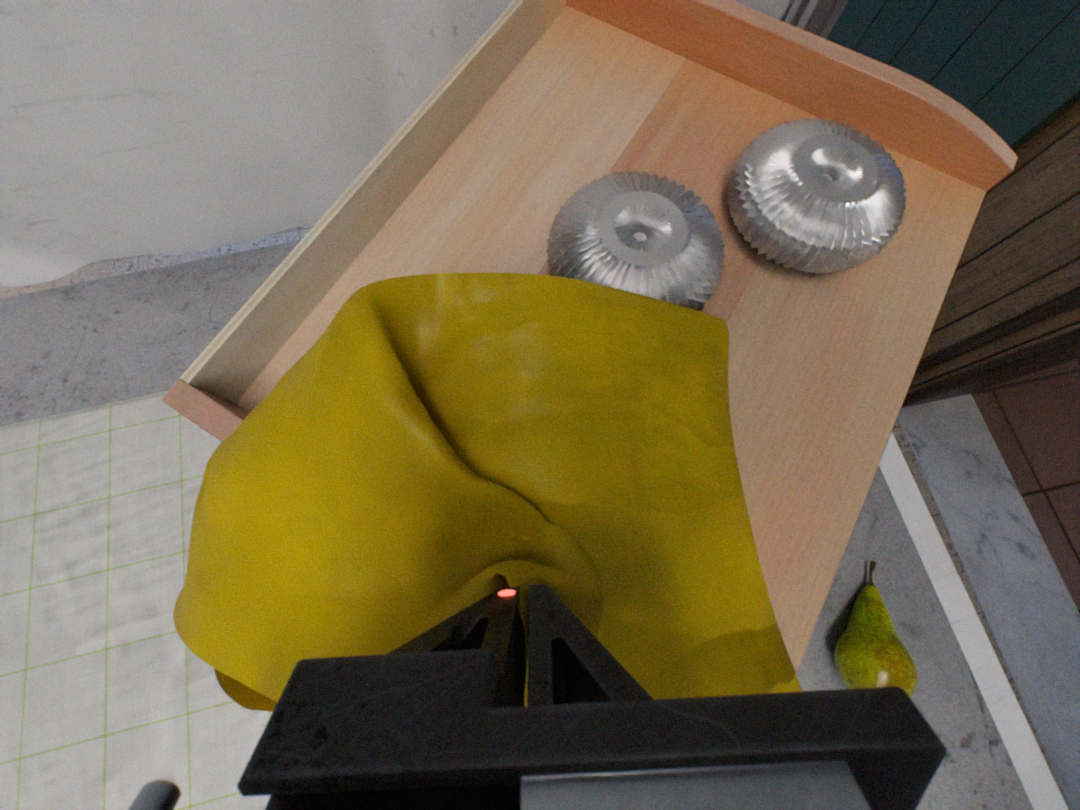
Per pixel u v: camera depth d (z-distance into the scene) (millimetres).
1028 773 396
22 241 468
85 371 486
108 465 458
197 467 458
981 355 1081
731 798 54
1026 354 984
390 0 346
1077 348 930
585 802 55
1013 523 1251
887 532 448
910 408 1340
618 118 284
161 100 370
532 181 269
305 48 359
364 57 384
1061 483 1286
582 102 287
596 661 95
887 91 256
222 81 370
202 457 461
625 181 228
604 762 57
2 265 481
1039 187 909
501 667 77
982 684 415
